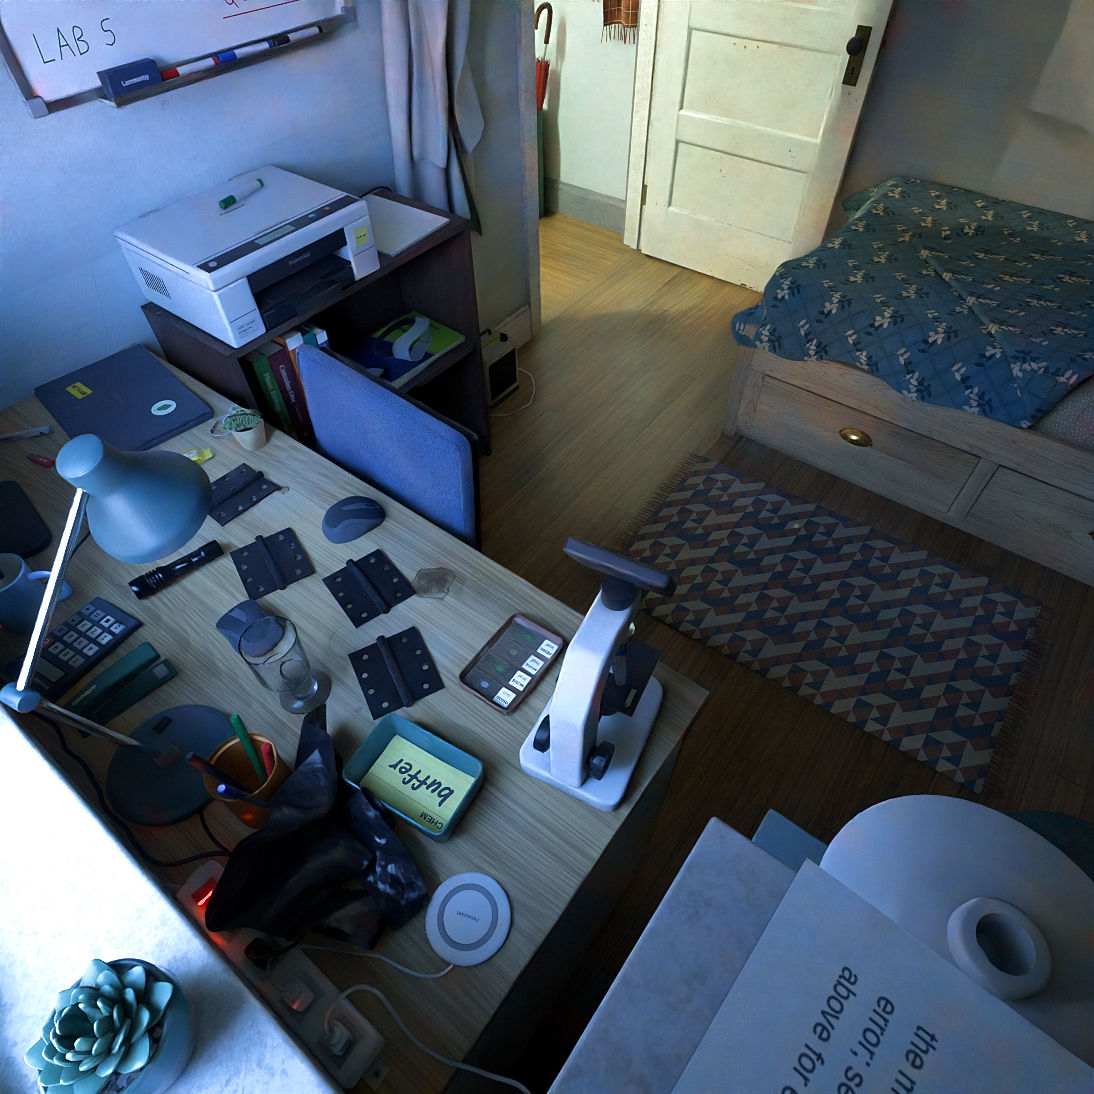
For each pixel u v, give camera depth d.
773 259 2.859
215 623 1.040
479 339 2.018
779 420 2.236
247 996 0.509
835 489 2.230
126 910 0.547
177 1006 0.457
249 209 1.451
